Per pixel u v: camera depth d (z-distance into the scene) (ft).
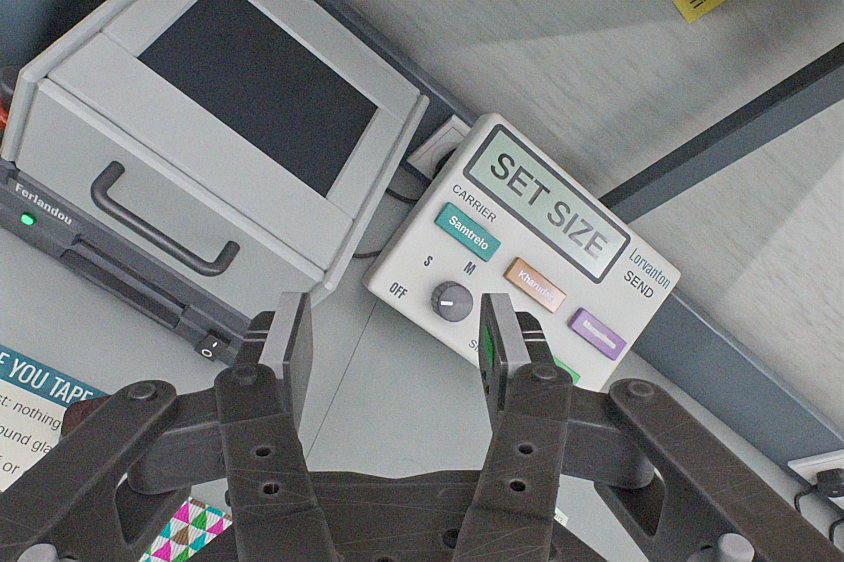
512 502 0.333
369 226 2.342
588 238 1.903
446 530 0.342
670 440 0.406
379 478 0.379
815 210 2.327
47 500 0.349
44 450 1.505
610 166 2.431
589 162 2.444
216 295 1.568
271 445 0.367
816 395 3.007
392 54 2.208
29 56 1.707
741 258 2.568
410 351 2.228
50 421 1.534
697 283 2.722
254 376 0.448
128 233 1.484
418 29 2.250
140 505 0.435
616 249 1.932
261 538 0.298
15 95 1.266
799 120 1.869
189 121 1.379
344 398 2.011
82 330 1.656
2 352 1.533
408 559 0.325
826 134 2.119
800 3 1.867
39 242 1.617
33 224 1.578
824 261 2.471
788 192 2.305
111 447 0.387
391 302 1.789
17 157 1.405
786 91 1.849
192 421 0.437
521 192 1.828
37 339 1.590
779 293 2.640
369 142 1.662
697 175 2.088
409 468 2.046
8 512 0.341
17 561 0.316
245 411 0.421
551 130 2.391
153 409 0.420
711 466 0.386
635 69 2.139
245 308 1.573
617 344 1.957
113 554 0.388
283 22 1.653
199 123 1.391
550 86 2.267
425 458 2.095
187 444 0.435
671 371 2.971
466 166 1.778
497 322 0.538
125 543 0.398
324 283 1.425
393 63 2.226
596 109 2.281
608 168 2.440
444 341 1.850
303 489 0.338
